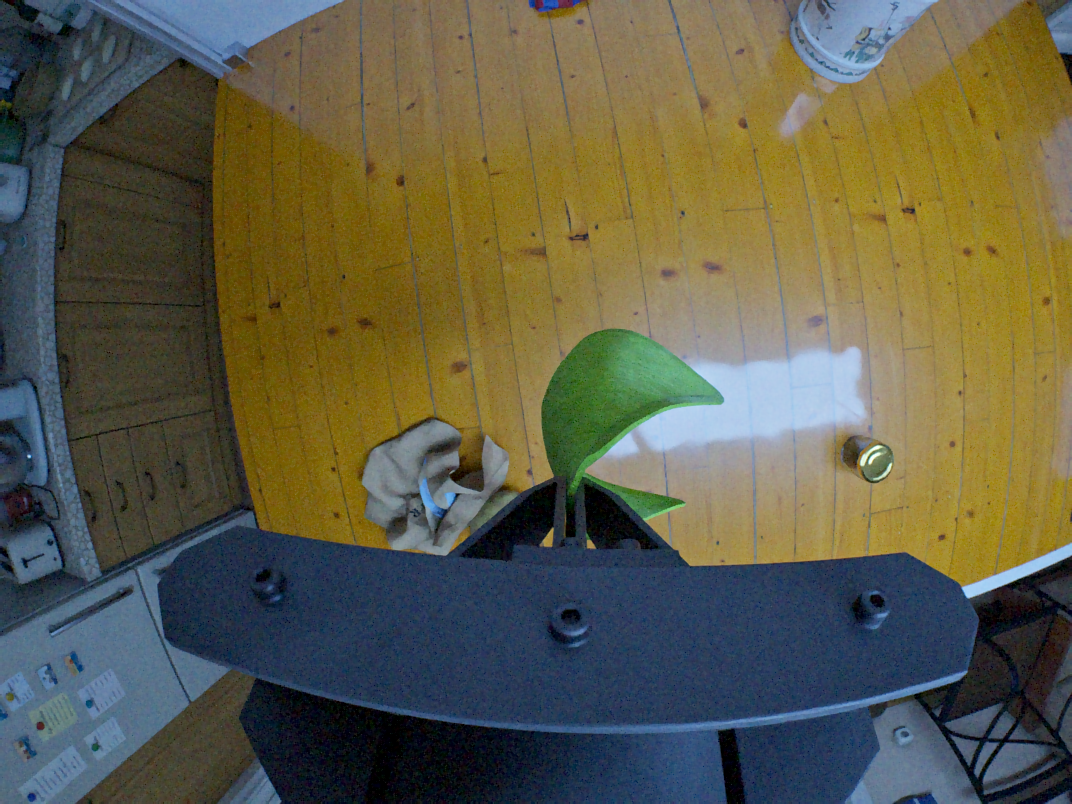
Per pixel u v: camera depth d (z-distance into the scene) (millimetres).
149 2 387
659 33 517
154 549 1283
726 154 531
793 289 542
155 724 990
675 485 599
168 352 1408
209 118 1085
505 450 627
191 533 1463
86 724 735
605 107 546
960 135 457
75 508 930
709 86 520
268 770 50
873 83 474
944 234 489
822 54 446
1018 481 507
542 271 589
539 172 572
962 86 440
